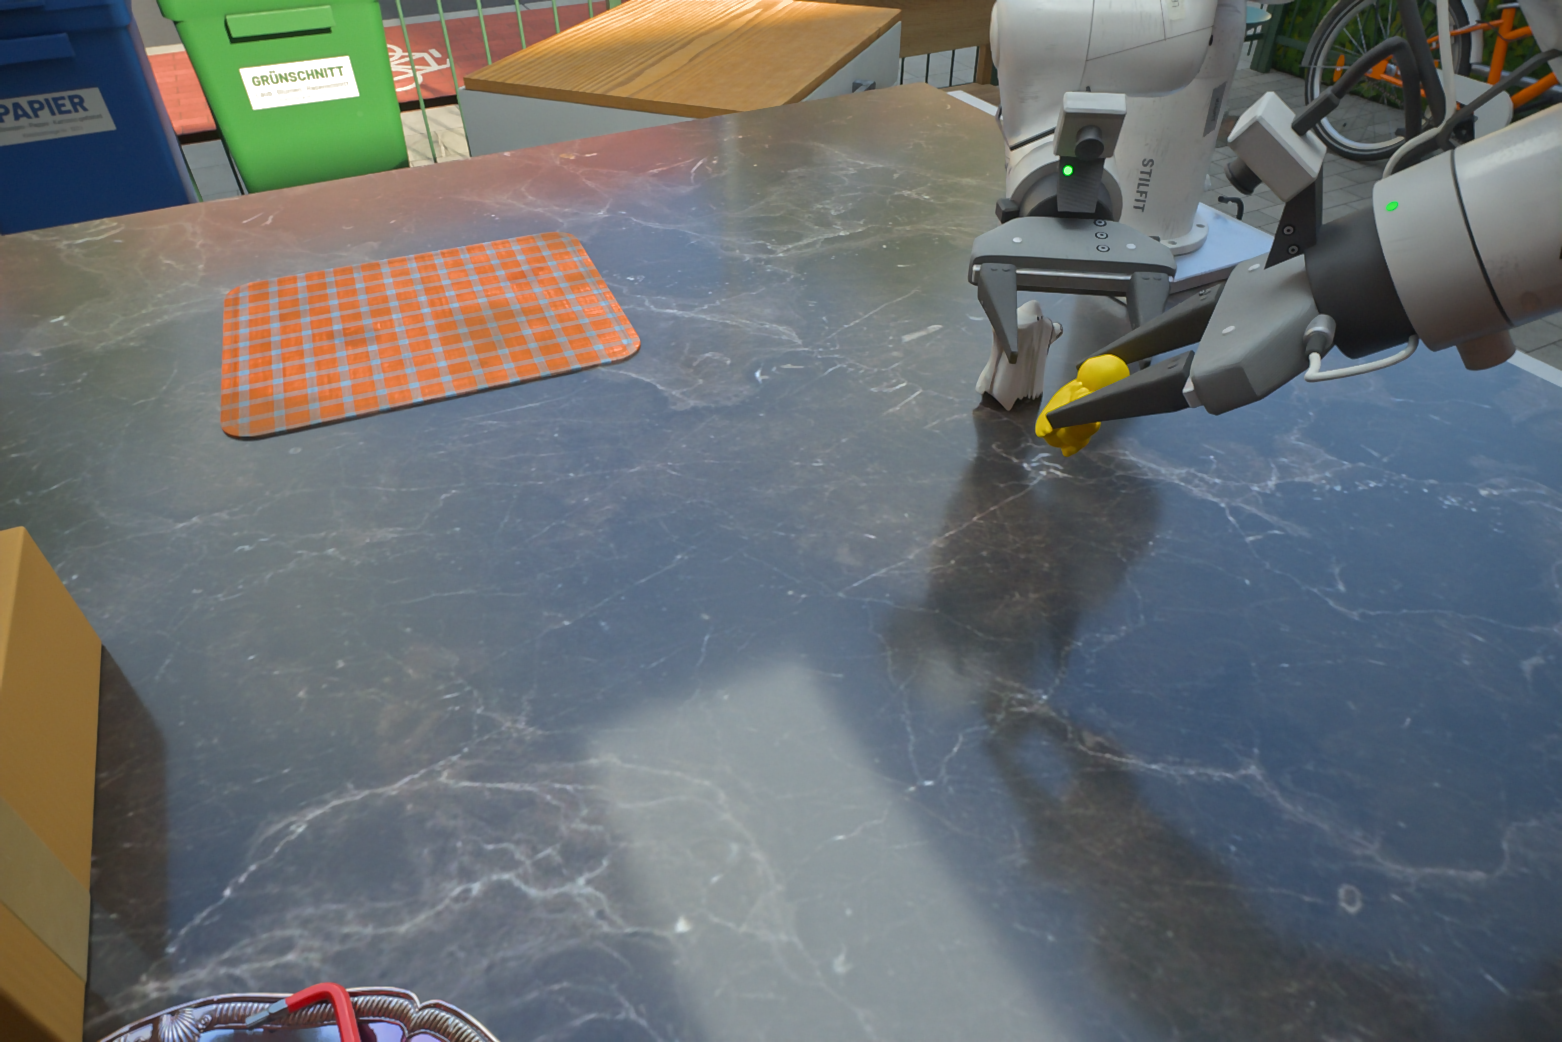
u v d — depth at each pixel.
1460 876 0.454
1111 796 0.488
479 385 0.780
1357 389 0.772
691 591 0.602
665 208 1.055
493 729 0.522
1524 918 0.438
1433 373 0.789
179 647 0.569
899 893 0.449
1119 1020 0.406
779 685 0.544
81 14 2.046
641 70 1.810
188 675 0.553
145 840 0.473
